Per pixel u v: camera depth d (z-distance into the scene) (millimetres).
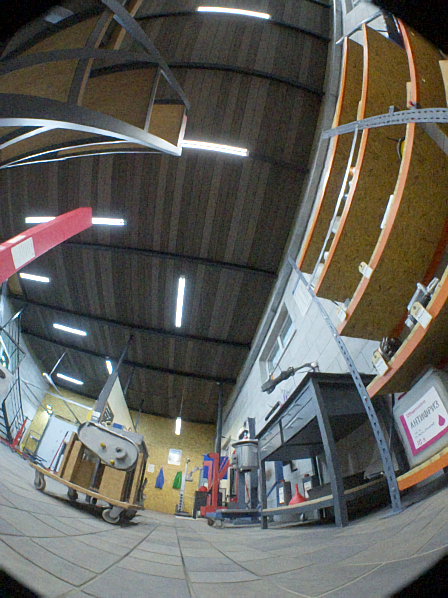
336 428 1038
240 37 1354
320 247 1562
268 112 2259
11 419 4192
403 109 554
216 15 969
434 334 507
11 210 3041
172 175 2936
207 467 3915
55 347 5528
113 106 458
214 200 3159
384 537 123
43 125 177
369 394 662
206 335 4770
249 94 2096
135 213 3299
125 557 170
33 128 204
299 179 2851
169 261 3802
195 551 324
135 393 6674
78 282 4125
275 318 3500
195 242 3582
